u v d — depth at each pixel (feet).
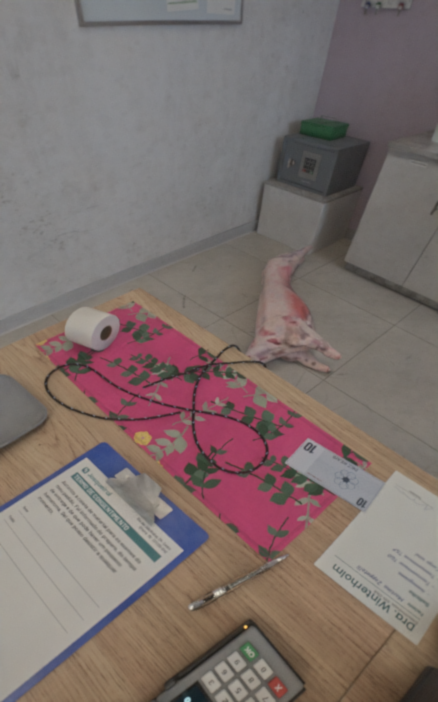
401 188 5.339
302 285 6.807
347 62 5.836
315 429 1.986
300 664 1.255
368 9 5.151
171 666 1.250
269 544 1.564
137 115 4.720
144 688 1.201
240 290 6.664
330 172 6.248
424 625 1.336
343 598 1.412
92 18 3.584
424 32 4.890
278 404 2.102
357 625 1.343
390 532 1.597
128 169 5.227
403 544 1.559
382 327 6.019
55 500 1.681
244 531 1.604
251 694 1.116
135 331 2.514
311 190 6.744
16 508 1.648
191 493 1.731
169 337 2.477
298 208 7.008
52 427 1.976
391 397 4.999
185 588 1.439
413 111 5.652
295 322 5.158
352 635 1.319
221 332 5.877
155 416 2.016
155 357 2.348
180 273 7.021
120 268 6.519
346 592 1.427
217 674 1.155
